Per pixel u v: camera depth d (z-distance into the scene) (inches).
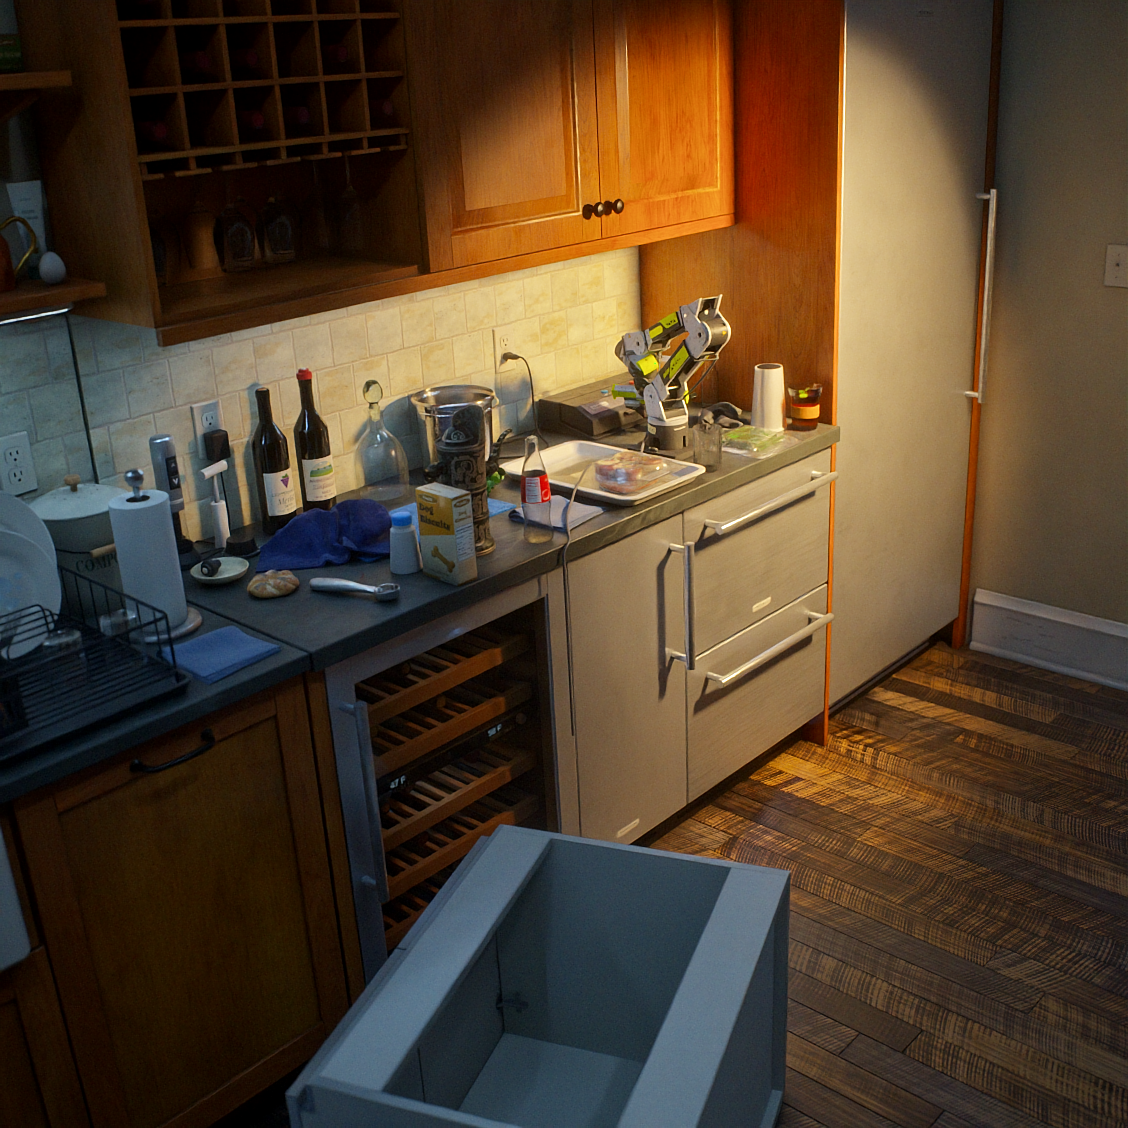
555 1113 94.39
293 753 87.86
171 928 83.80
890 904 116.51
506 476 119.24
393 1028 76.21
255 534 107.93
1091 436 146.19
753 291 131.54
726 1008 76.44
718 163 126.47
